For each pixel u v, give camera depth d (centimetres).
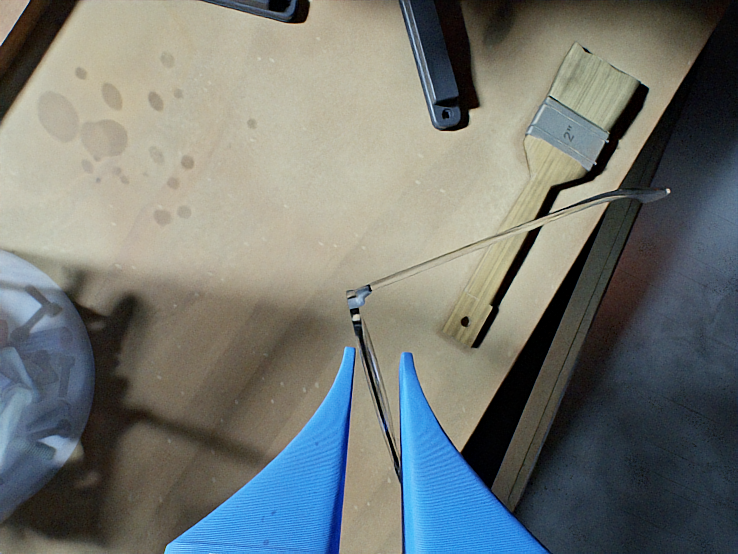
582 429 38.8
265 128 29.9
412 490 11.8
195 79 29.6
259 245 29.5
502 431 92.9
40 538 27.5
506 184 31.4
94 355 28.3
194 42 29.7
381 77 30.8
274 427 29.2
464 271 30.9
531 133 30.9
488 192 31.3
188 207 29.2
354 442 29.6
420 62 30.5
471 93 31.4
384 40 31.0
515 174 31.5
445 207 30.9
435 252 30.7
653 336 39.8
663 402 39.6
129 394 28.4
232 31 29.9
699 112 41.1
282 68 30.2
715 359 40.2
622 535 38.7
